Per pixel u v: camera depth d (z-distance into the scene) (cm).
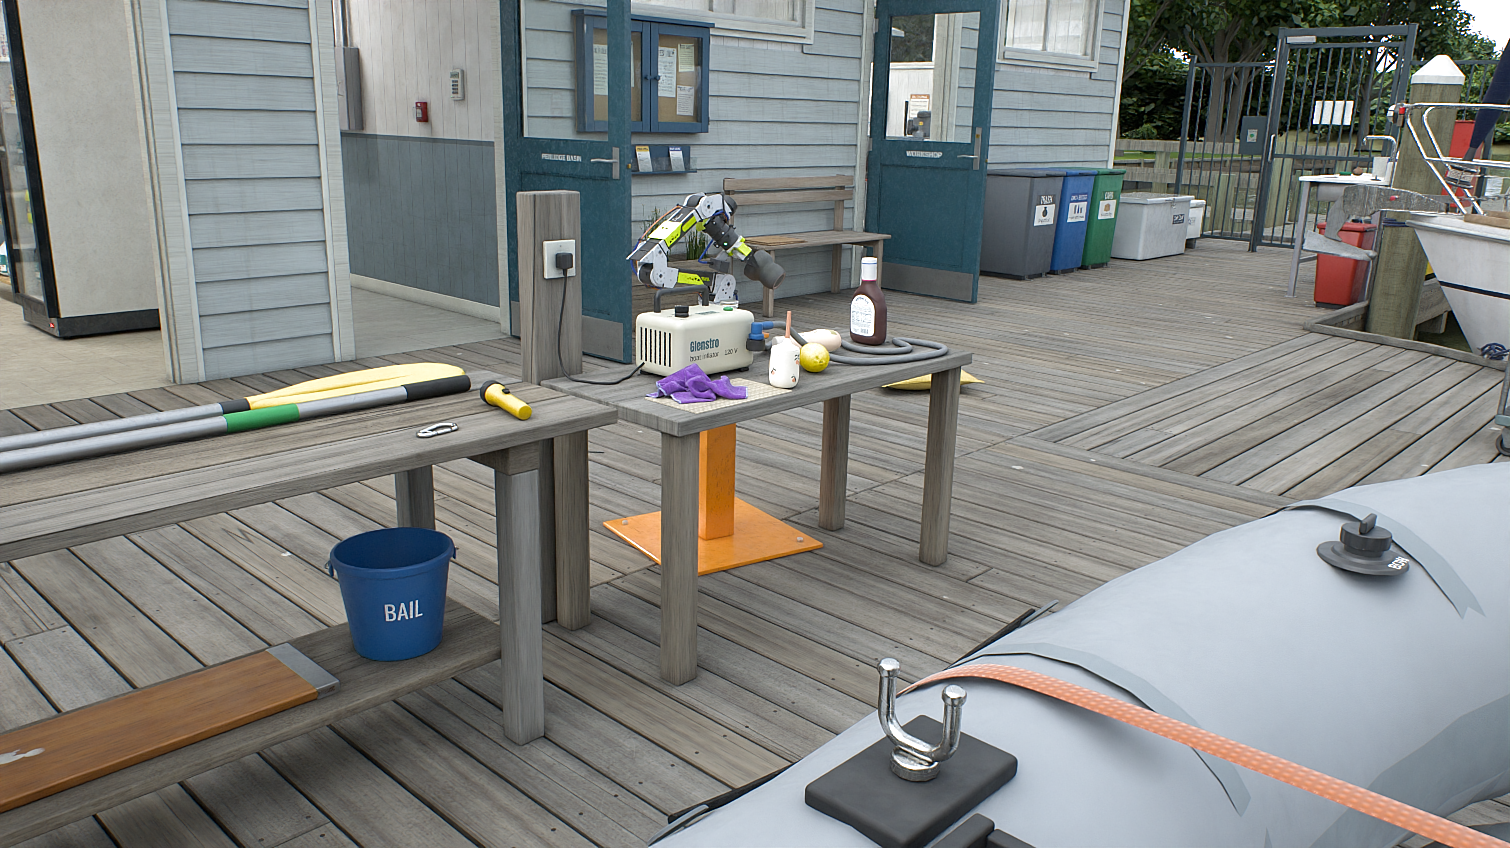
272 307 524.0
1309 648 120.5
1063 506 372.4
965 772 89.2
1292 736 111.4
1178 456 433.1
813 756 100.3
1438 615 128.1
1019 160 979.1
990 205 908.0
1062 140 1026.9
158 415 197.9
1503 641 128.2
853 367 283.5
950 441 311.4
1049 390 534.0
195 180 489.5
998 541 339.7
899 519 356.3
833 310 740.1
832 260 807.3
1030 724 99.7
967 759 91.0
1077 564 323.6
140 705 193.2
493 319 669.8
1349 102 1078.0
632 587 299.7
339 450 190.5
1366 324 789.6
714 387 245.5
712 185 715.8
